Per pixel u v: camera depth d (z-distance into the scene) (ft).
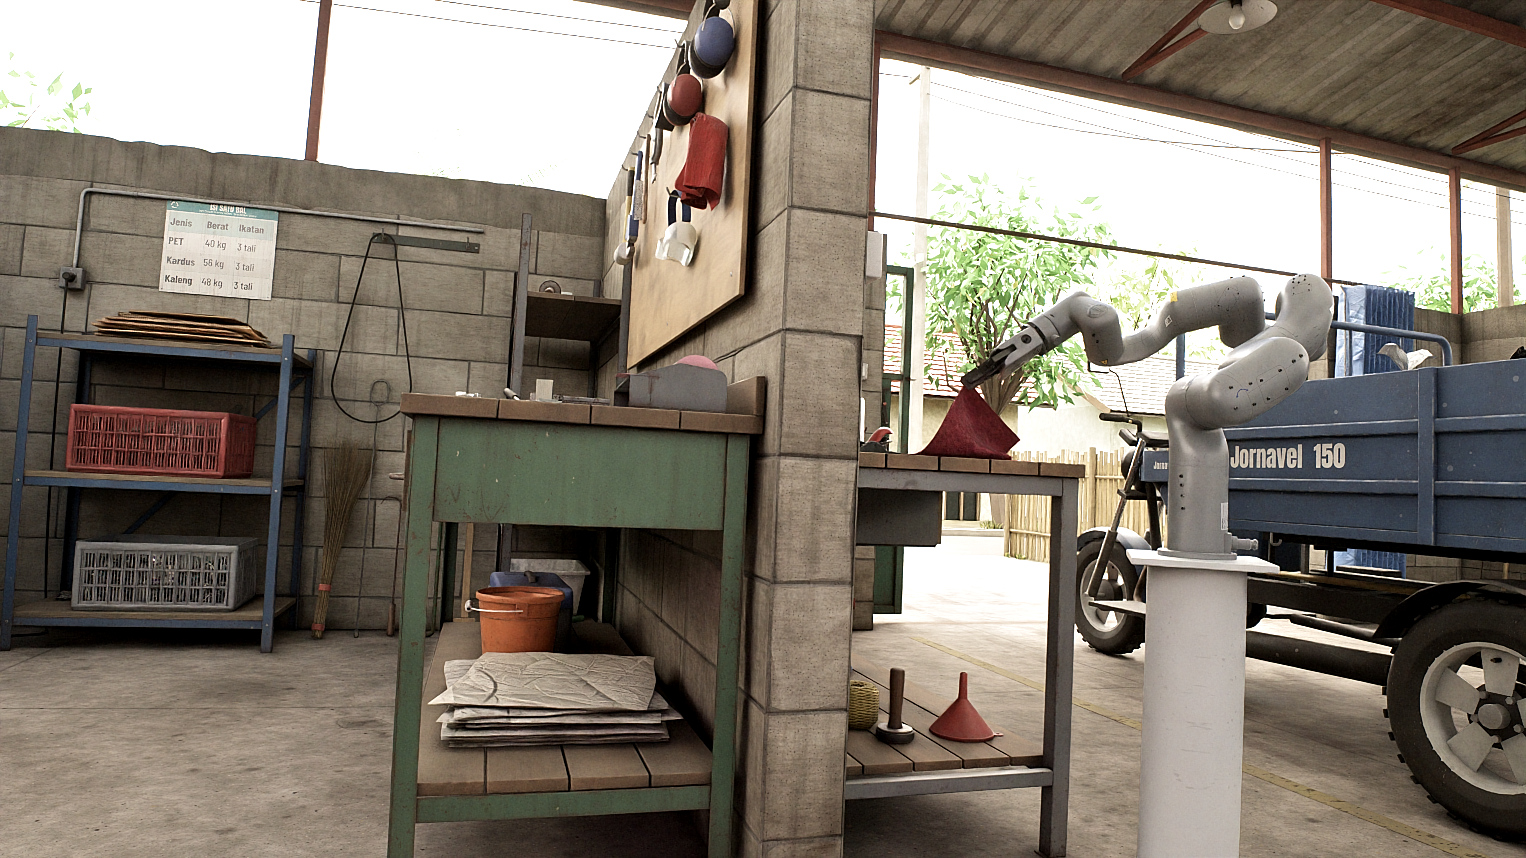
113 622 10.445
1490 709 6.500
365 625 12.742
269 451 12.492
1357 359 17.406
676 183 5.954
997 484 5.878
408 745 4.618
